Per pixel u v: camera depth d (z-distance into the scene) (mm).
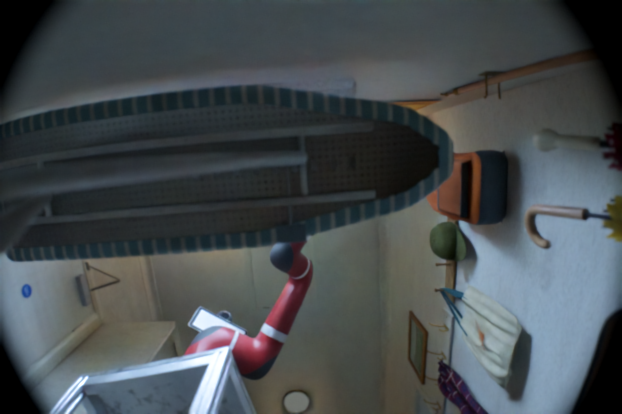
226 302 2745
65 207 652
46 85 546
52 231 661
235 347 1040
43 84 535
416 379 2118
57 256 669
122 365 1496
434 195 1273
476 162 994
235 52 540
